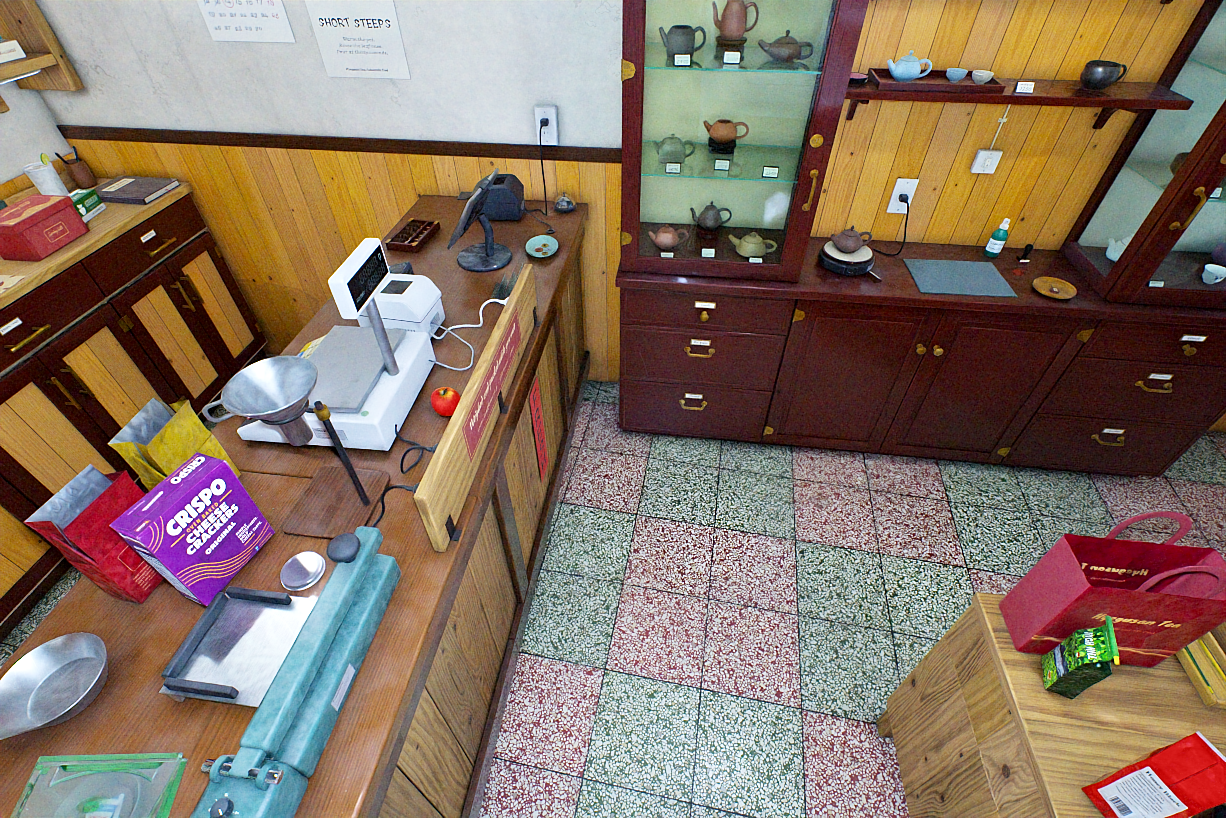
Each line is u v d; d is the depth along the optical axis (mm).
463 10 1800
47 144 2208
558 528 2166
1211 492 2278
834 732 1652
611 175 2087
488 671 1497
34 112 2155
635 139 1644
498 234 1980
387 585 970
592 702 1714
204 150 2224
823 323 1956
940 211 2006
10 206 1868
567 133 2016
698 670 1781
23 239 1803
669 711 1695
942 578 2008
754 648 1831
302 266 2543
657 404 2316
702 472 2364
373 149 2132
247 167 2250
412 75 1951
